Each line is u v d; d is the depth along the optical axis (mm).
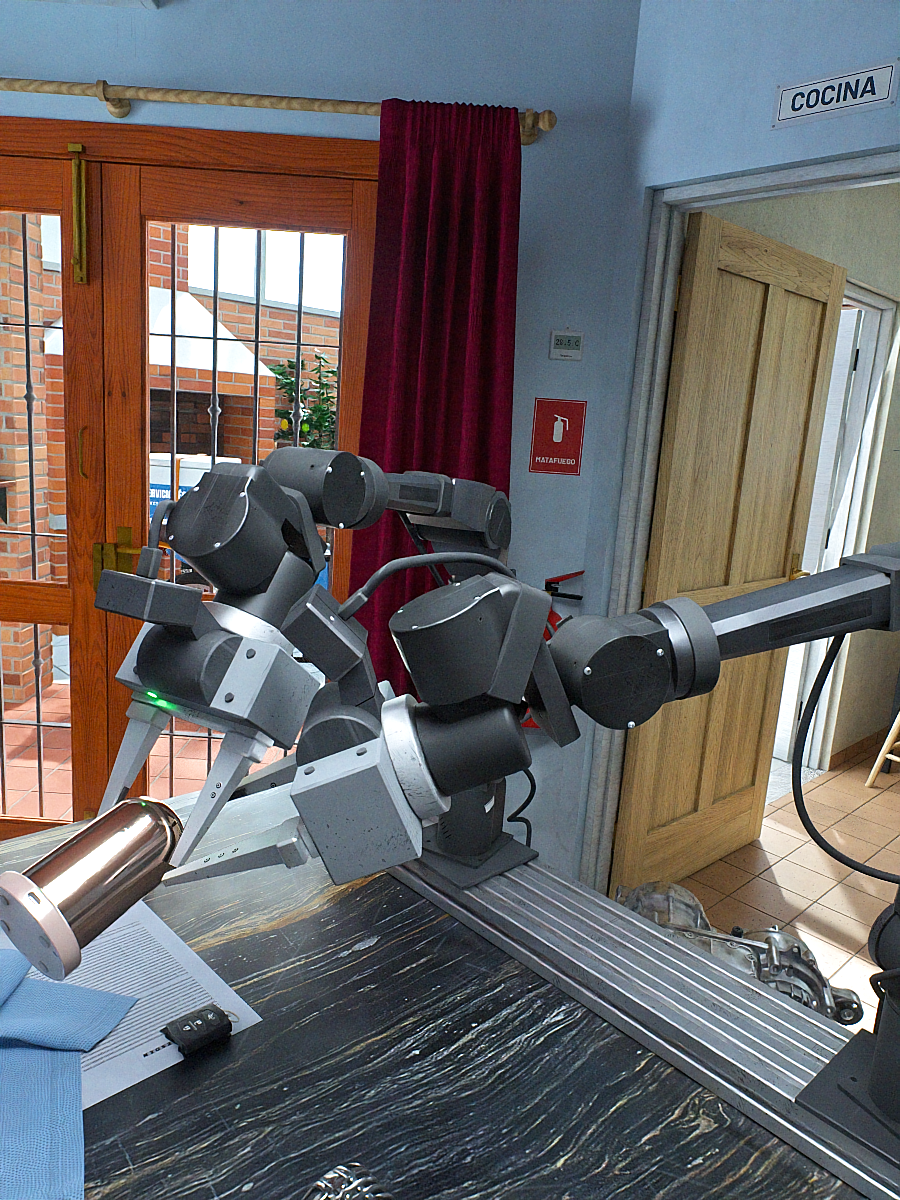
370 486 646
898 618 524
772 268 2475
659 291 2214
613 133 2164
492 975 853
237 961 847
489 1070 727
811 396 2794
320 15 2125
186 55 2149
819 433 2866
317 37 2135
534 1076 724
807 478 2872
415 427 2177
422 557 477
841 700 3849
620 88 2143
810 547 3793
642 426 2277
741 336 2461
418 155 2080
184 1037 721
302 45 2139
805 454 2829
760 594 530
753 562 2766
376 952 877
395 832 448
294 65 2149
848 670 3838
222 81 2159
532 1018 795
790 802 3531
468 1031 772
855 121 1777
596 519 2340
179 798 1188
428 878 973
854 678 3911
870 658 4008
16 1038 705
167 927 893
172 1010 772
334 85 2156
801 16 1835
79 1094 668
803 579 541
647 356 2232
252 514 525
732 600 529
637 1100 705
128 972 819
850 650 3807
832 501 3751
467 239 2152
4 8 2137
